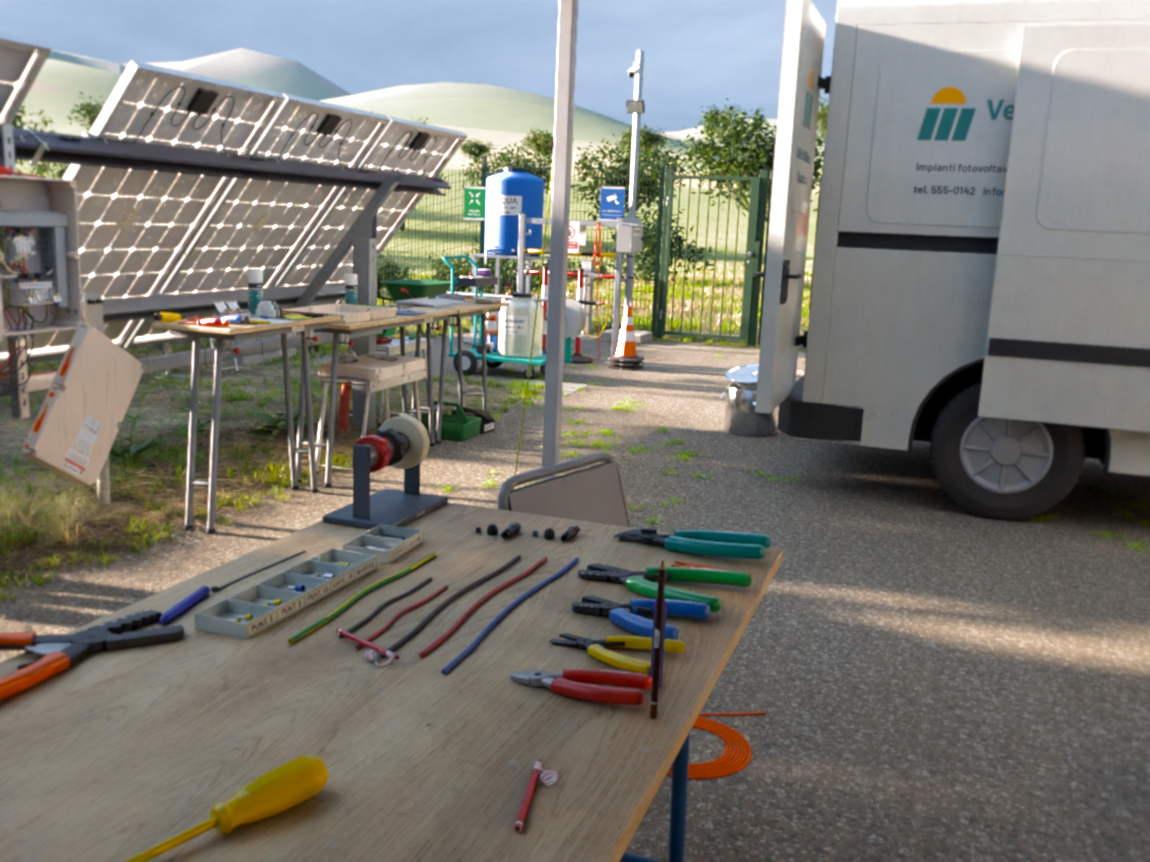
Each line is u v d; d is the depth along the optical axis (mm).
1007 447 4973
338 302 7450
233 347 4276
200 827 863
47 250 3871
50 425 3815
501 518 1848
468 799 950
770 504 5178
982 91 4775
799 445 6643
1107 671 3320
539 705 1140
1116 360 4635
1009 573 4259
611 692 1136
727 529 4715
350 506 1840
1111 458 4811
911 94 4876
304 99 5221
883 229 4984
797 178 4724
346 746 1035
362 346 6465
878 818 2427
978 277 4873
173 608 1339
